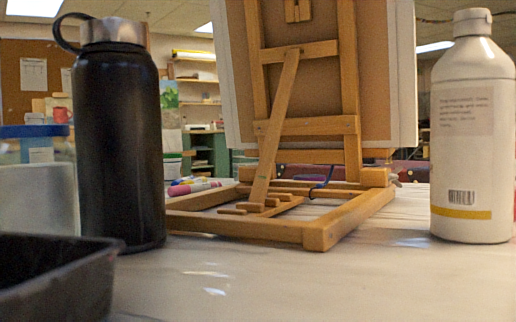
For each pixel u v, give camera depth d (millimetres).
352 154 701
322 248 419
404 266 374
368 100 686
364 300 303
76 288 245
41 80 3681
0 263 320
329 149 727
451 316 271
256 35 730
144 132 434
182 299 314
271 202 597
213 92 6794
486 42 430
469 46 431
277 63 744
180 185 820
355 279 345
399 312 281
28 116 698
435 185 461
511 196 434
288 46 696
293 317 278
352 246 440
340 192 661
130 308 300
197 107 6664
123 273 376
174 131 3470
